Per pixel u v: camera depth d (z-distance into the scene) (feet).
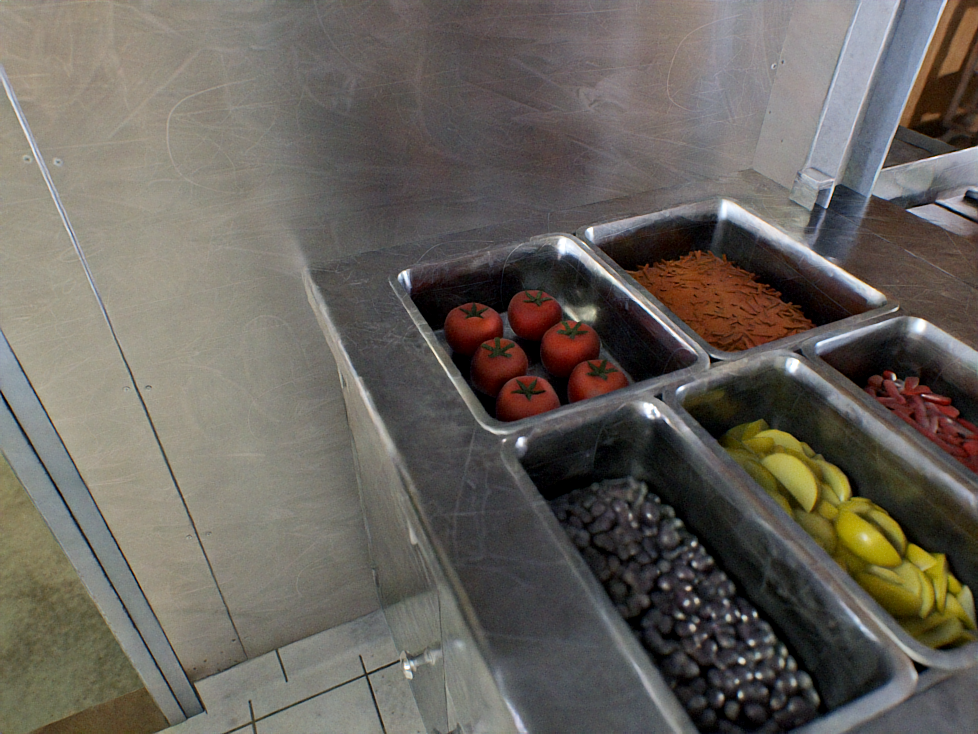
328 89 2.562
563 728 1.484
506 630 1.654
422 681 3.468
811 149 3.284
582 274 3.036
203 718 4.420
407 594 3.151
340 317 2.640
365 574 4.337
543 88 2.912
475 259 2.991
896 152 4.429
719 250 3.480
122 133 2.381
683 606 1.845
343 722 4.392
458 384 2.324
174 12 2.243
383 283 2.822
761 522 1.896
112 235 2.557
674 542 1.998
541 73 2.869
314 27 2.426
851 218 3.221
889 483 2.187
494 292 3.122
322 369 3.286
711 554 2.119
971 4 10.059
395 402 2.271
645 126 3.236
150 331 2.829
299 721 4.399
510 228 3.177
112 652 4.761
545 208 3.271
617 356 2.913
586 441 2.259
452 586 1.764
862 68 2.953
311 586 4.189
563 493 2.348
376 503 3.333
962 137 11.592
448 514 1.918
